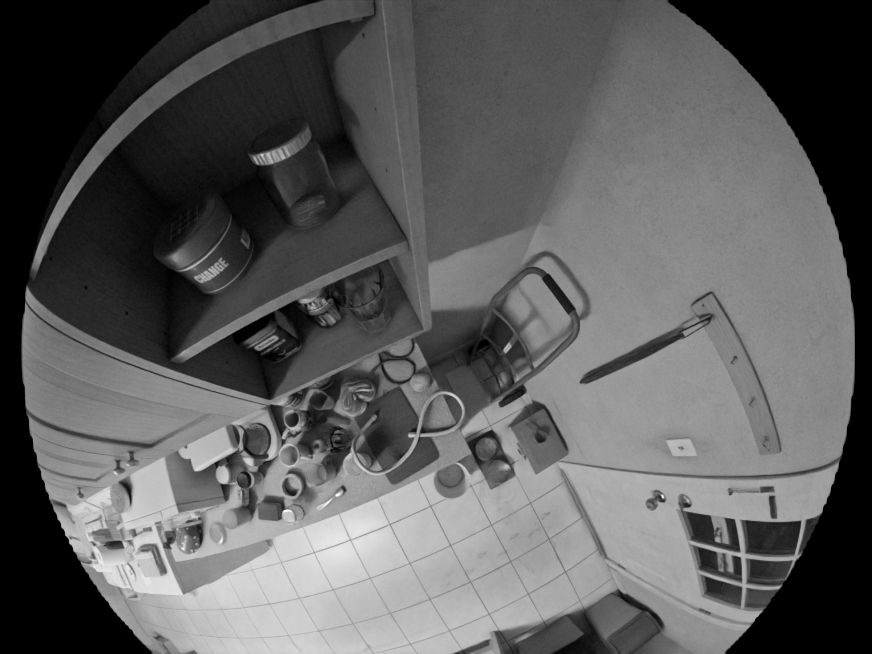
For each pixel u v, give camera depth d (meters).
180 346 0.249
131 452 0.324
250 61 0.185
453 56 0.316
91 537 0.438
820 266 0.150
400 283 0.541
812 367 0.216
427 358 1.836
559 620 1.310
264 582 1.411
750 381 0.383
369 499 0.868
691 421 0.604
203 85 0.174
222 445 0.631
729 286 0.388
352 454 0.874
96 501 0.642
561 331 1.116
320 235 0.294
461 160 0.547
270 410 0.949
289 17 0.065
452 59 0.321
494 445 1.774
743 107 0.154
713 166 0.303
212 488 0.795
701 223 0.395
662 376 0.674
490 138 0.516
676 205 0.432
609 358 0.886
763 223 0.257
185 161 0.251
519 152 0.584
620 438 0.981
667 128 0.347
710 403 0.525
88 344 0.133
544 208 0.856
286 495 0.842
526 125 0.510
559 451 1.462
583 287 0.868
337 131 0.350
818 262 0.153
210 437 0.636
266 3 0.112
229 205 0.326
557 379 1.322
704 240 0.406
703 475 0.586
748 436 0.414
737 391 0.424
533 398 1.729
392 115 0.150
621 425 0.948
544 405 1.605
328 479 0.820
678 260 0.492
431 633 1.330
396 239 0.289
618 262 0.676
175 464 0.671
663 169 0.415
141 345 0.202
